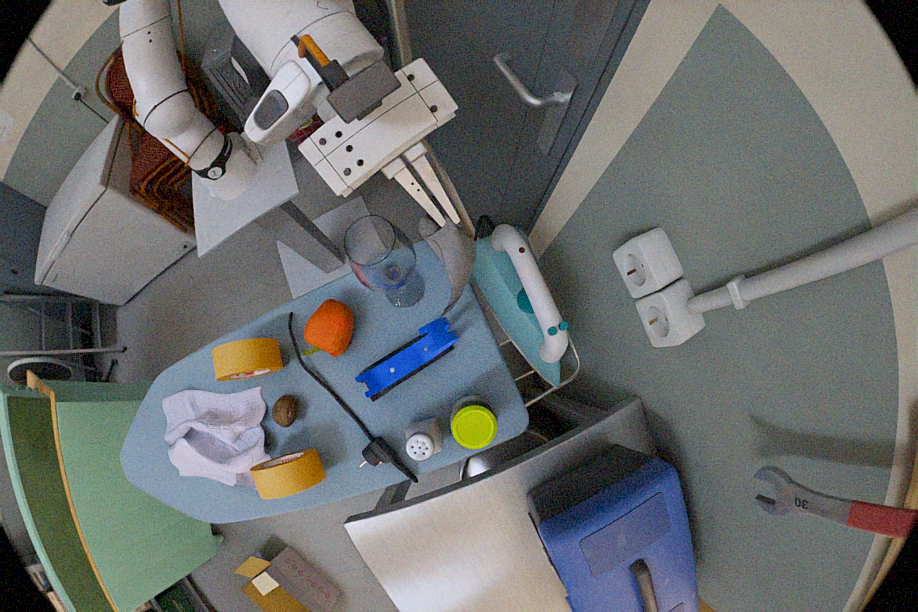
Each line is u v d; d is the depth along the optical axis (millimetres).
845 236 98
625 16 218
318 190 1538
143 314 1422
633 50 218
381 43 204
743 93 138
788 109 106
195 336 1402
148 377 1352
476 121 819
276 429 500
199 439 465
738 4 87
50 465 284
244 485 448
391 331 531
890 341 63
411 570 453
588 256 524
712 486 332
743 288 210
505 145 719
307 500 477
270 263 1469
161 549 686
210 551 1013
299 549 1209
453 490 487
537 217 739
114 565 372
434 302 540
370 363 522
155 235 1155
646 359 455
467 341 529
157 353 1380
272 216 862
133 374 1351
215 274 1463
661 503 309
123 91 613
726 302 237
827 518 81
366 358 524
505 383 517
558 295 736
